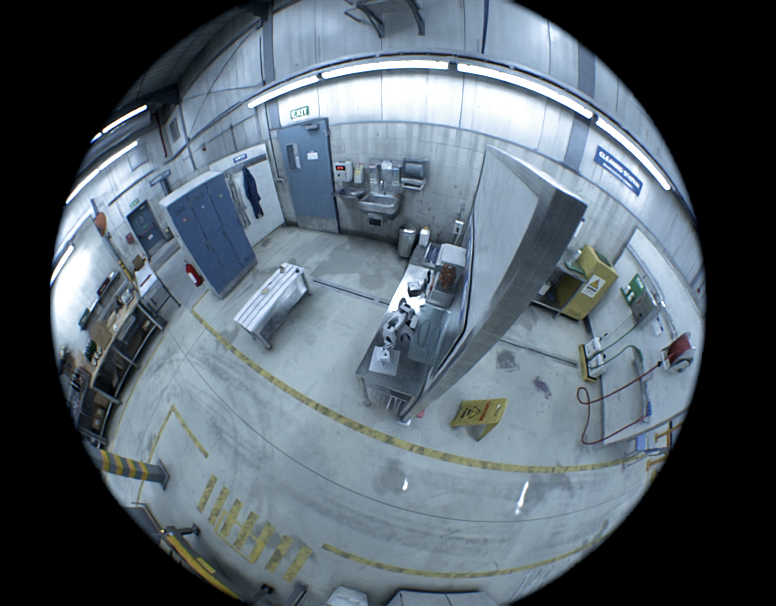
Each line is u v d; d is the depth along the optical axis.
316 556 0.650
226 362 1.912
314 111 1.922
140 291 1.700
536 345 2.022
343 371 1.932
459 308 0.625
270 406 1.643
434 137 1.818
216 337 2.130
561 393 1.555
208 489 0.877
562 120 0.863
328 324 2.305
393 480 1.241
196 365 1.827
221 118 2.091
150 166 2.488
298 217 3.638
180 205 1.401
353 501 1.103
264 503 0.967
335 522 0.946
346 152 2.365
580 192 1.335
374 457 1.386
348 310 2.438
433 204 2.537
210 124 2.201
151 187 2.971
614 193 0.972
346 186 2.824
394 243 3.335
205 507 0.701
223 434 1.355
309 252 3.253
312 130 2.149
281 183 3.169
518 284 0.232
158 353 1.832
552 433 1.281
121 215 2.142
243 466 1.181
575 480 0.786
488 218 0.518
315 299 2.558
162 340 1.997
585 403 1.267
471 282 0.592
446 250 0.831
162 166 2.993
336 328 2.269
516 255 0.232
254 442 1.373
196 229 1.765
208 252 2.073
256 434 1.431
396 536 0.857
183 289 2.784
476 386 1.778
